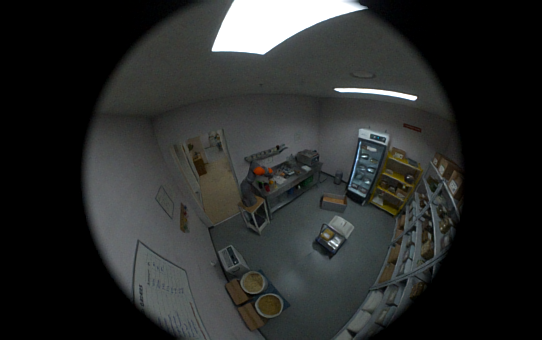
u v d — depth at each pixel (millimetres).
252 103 1876
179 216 1180
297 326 645
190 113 1337
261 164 2572
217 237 2149
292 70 757
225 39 233
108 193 213
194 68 407
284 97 2202
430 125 771
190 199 1834
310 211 2608
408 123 1220
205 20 107
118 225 223
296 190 3016
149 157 860
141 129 721
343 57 406
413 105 844
